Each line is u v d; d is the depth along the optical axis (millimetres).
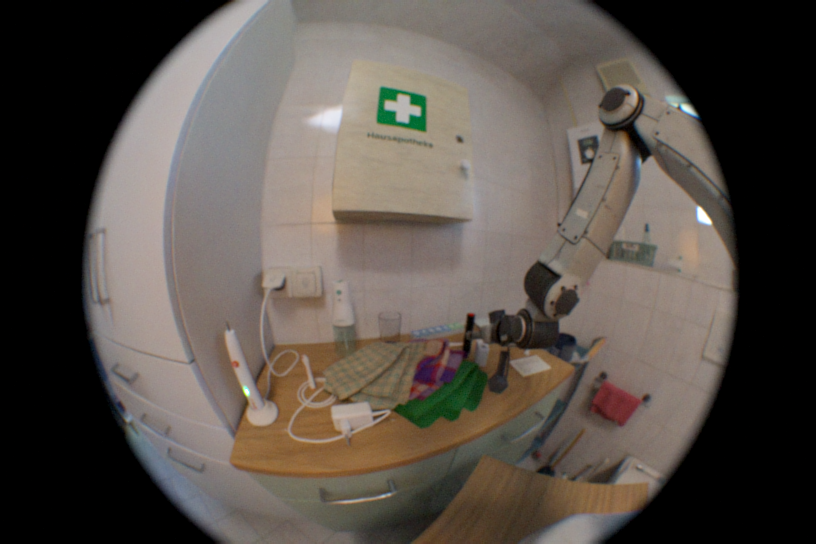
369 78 318
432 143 410
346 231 524
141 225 72
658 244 335
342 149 346
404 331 645
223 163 206
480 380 381
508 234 735
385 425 273
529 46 390
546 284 153
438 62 485
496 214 695
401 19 334
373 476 209
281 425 226
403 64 449
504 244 735
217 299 232
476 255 692
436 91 381
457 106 409
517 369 414
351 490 203
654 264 363
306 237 487
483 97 583
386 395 319
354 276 555
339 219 509
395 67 328
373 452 215
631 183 82
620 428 298
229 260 279
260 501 182
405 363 394
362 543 242
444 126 410
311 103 397
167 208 99
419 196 425
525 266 807
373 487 218
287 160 421
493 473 184
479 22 323
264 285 382
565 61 390
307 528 248
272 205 433
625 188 87
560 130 690
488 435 288
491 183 664
